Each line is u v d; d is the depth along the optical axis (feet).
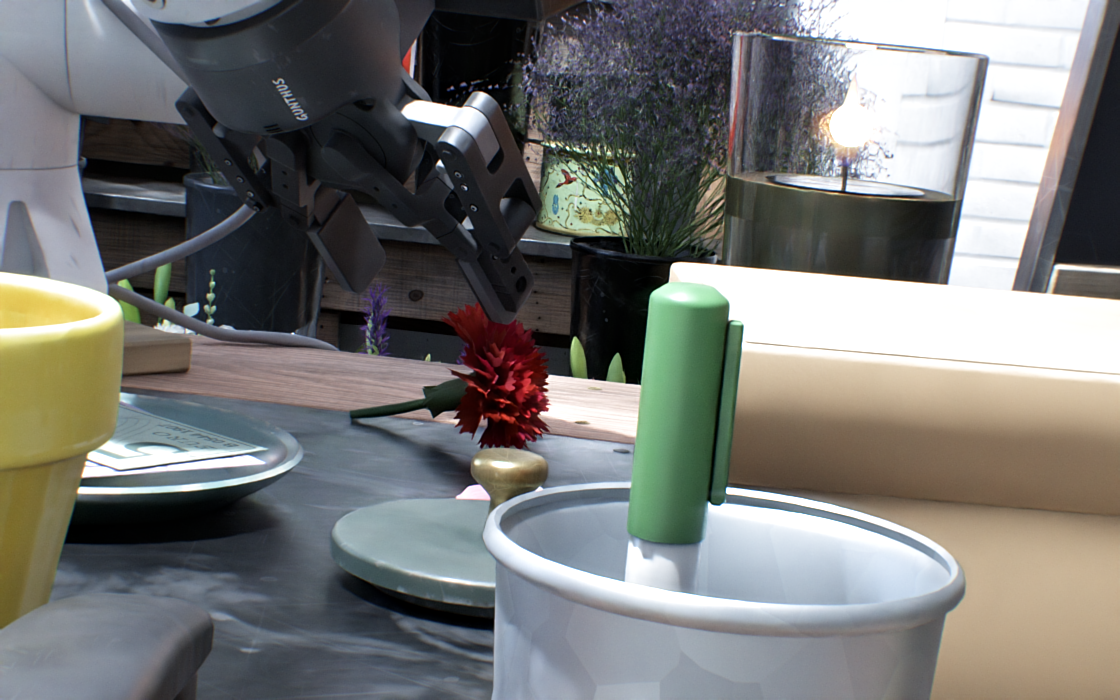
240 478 2.366
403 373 3.402
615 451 2.976
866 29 12.058
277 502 2.528
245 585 2.187
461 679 1.961
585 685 1.219
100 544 2.287
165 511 2.341
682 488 1.225
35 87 3.063
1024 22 11.970
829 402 1.555
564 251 10.378
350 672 1.951
